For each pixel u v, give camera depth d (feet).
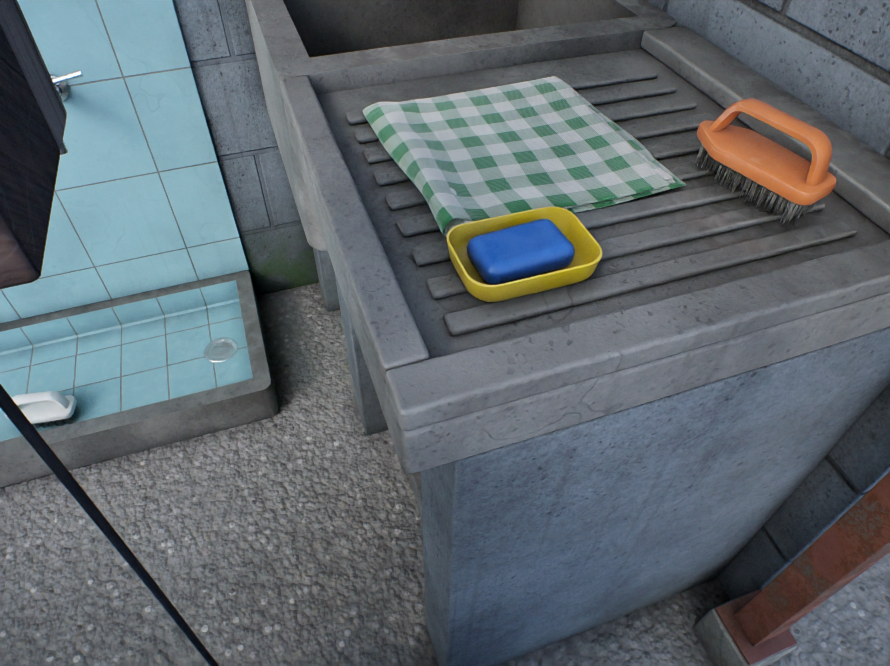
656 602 3.448
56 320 4.487
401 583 3.528
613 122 2.185
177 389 4.313
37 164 0.372
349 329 3.442
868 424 2.311
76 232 4.151
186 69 3.658
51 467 0.994
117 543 1.202
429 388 1.314
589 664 3.239
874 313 1.703
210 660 1.727
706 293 1.524
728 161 1.849
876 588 3.509
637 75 2.482
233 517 3.790
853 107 2.061
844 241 1.801
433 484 1.906
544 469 1.687
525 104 2.254
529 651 3.244
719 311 1.482
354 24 3.647
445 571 2.116
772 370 1.736
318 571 3.569
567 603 2.792
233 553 3.634
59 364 4.455
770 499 2.716
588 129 2.128
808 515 2.729
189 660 3.226
